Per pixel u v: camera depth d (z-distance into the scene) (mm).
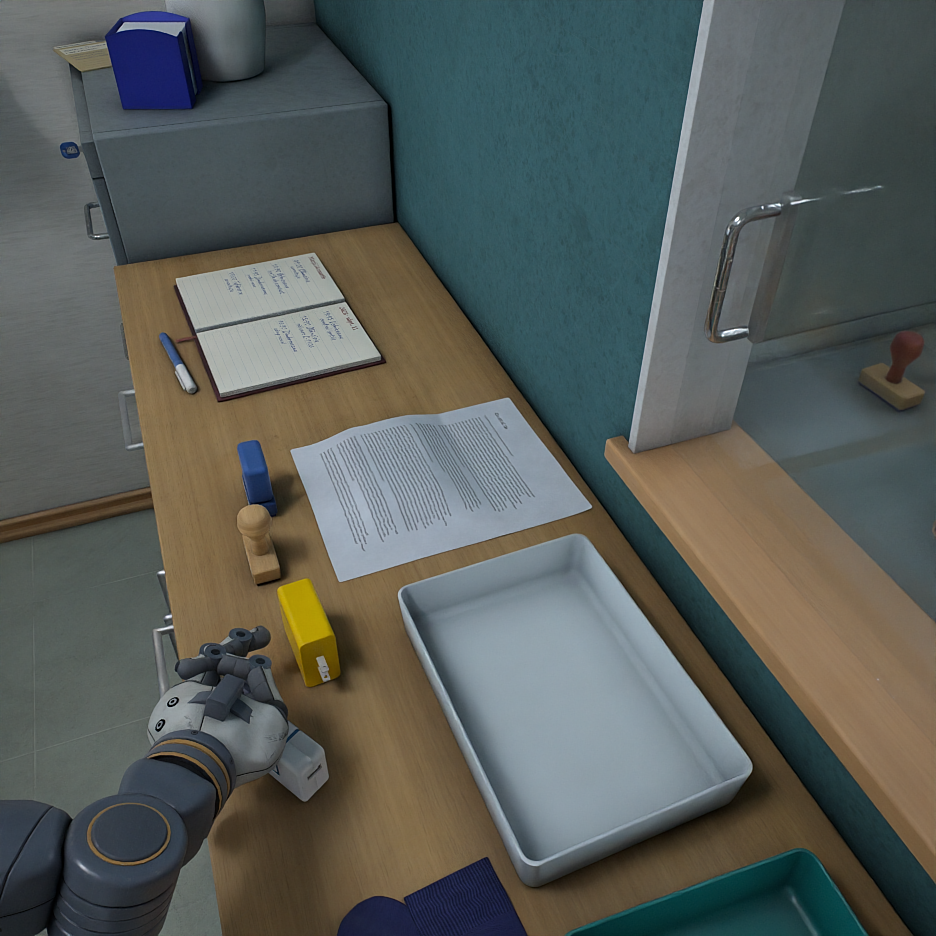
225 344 1137
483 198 1060
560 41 791
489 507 923
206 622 808
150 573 2055
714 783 688
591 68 751
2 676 1838
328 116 1304
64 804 1628
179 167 1273
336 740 717
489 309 1132
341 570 857
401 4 1179
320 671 739
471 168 1075
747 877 598
